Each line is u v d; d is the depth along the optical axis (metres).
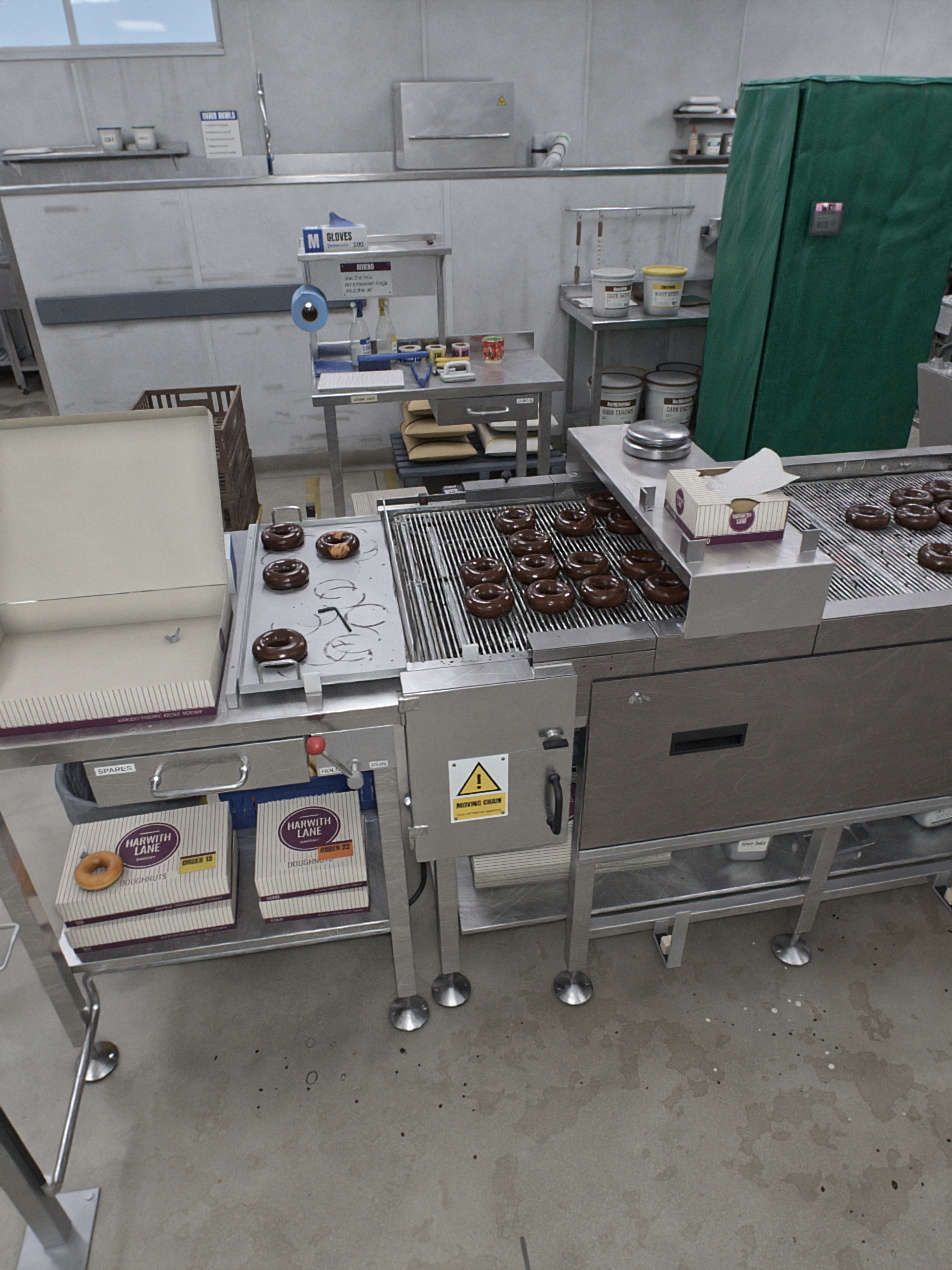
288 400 4.339
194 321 4.059
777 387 3.293
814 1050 1.723
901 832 1.931
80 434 1.502
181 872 1.606
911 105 2.821
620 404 4.101
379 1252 1.422
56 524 1.496
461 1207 1.482
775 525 1.381
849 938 1.957
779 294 3.094
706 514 1.352
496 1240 1.436
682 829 1.593
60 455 1.497
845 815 1.647
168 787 1.331
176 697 1.281
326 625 1.495
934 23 6.336
